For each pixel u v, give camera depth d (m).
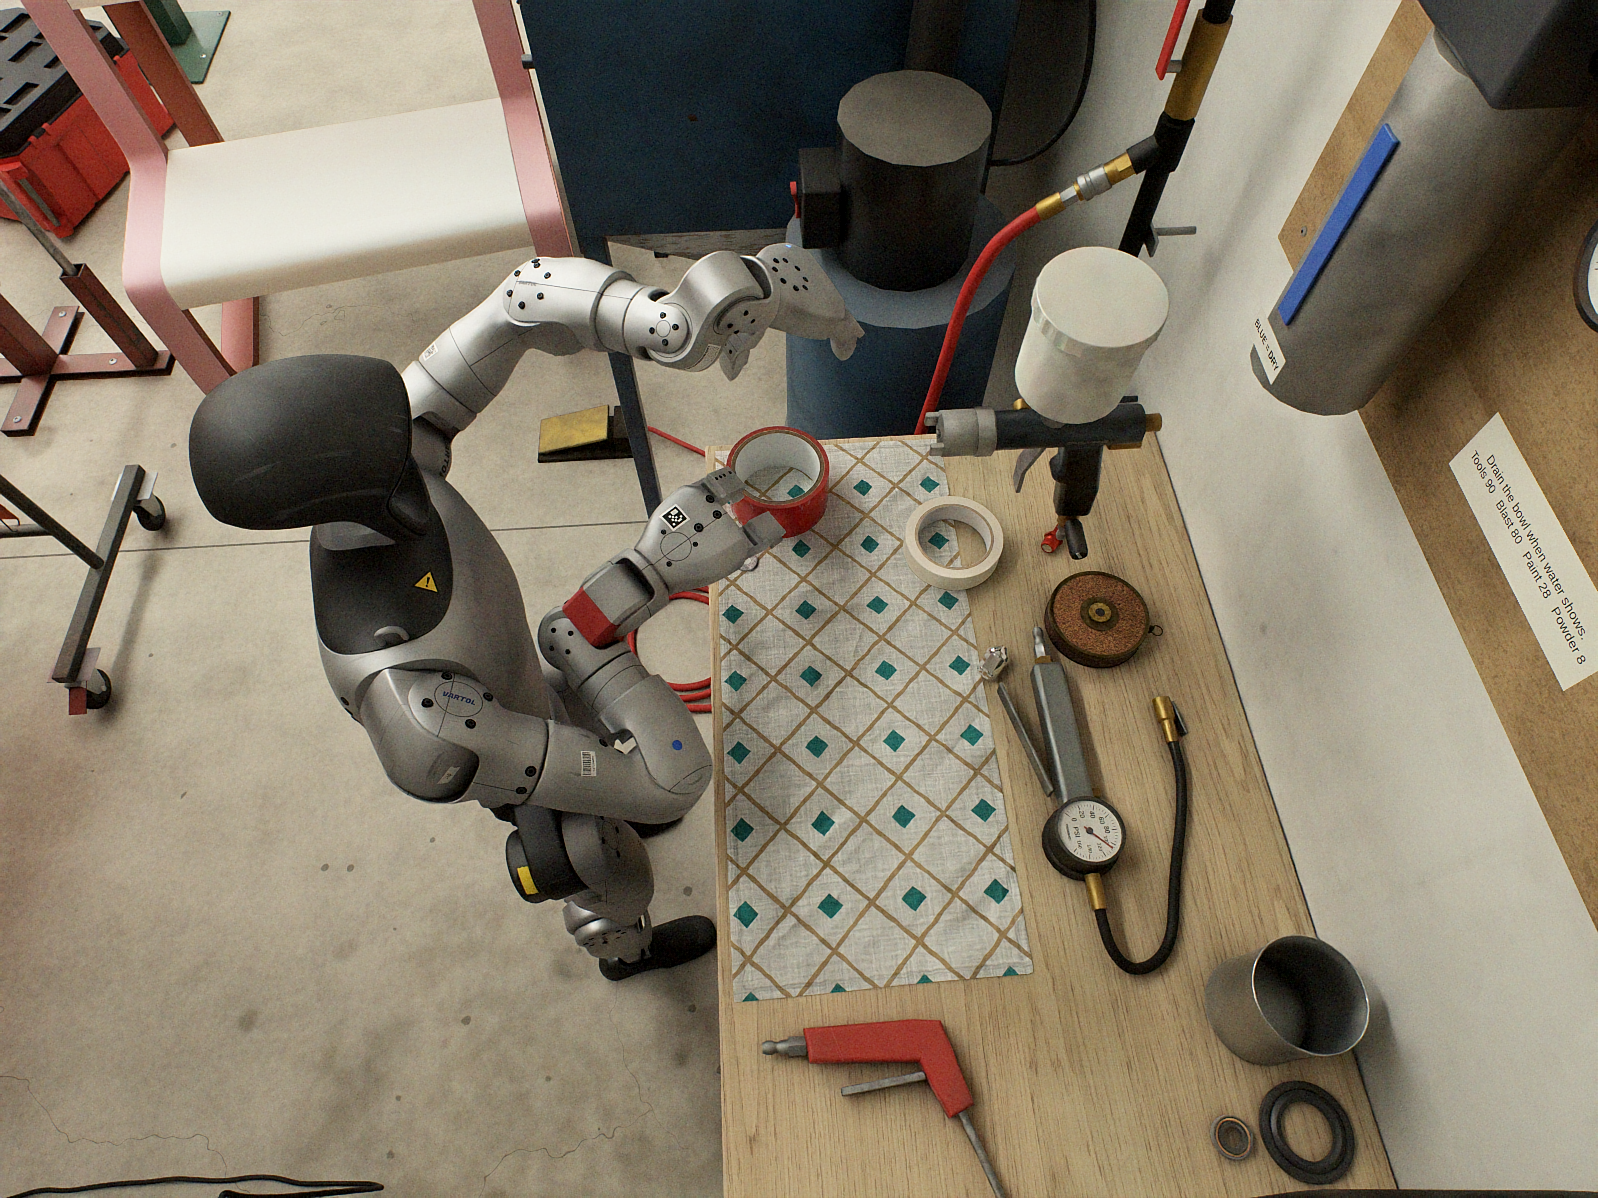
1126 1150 0.750
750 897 0.843
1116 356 0.668
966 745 0.914
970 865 0.858
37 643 1.968
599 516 2.130
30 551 2.078
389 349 2.374
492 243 2.050
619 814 0.761
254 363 2.317
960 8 1.107
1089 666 0.955
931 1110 0.763
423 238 2.006
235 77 2.924
